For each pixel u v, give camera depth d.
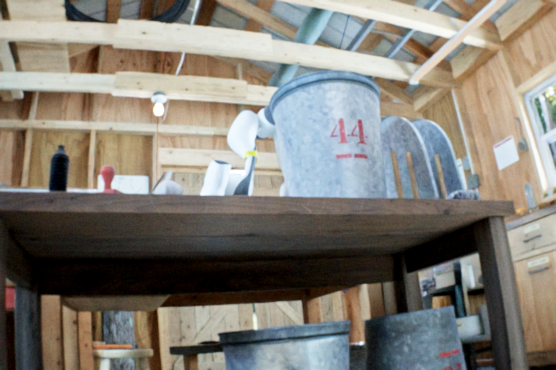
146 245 1.020
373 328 1.063
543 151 2.917
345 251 1.339
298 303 4.197
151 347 3.592
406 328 1.004
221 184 1.725
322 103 1.057
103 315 2.990
